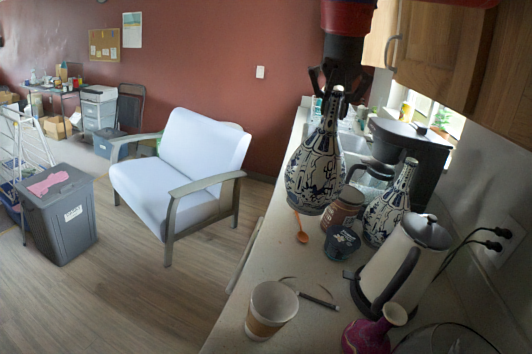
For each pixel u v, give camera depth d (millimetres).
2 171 2045
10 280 1338
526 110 106
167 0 2599
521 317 150
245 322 391
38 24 4139
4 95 3302
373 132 611
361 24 311
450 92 247
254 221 1937
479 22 175
